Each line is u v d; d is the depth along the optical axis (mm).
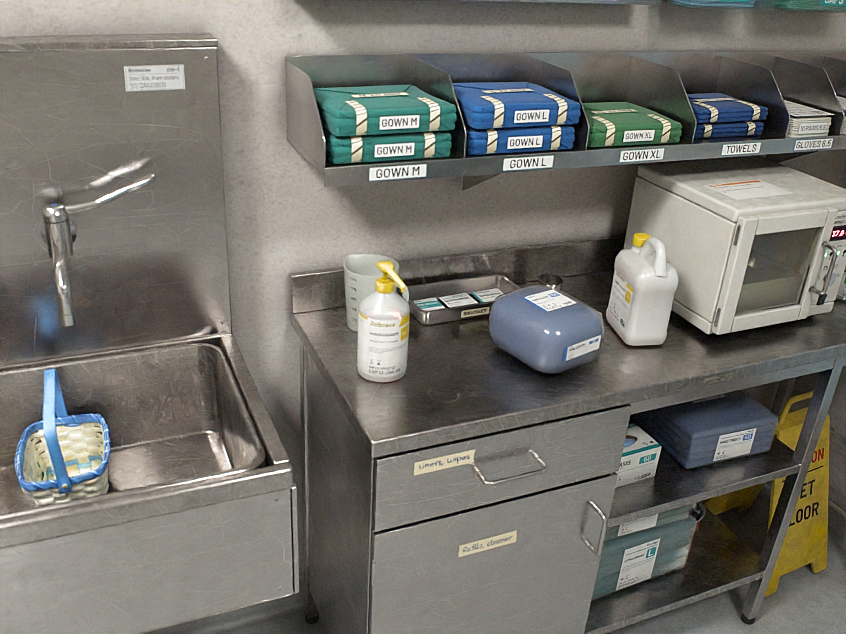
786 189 1759
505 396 1504
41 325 1495
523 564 1654
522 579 1674
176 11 1426
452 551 1550
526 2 1683
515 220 1914
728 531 2244
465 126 1541
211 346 1612
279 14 1499
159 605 1294
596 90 1831
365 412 1432
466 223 1864
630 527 1939
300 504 2034
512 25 1693
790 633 2177
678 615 2220
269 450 1313
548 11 1712
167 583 1281
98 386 1568
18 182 1371
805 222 1670
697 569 2105
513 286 1857
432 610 1604
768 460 1959
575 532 1675
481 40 1681
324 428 1693
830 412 2487
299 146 1521
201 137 1463
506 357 1636
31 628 1216
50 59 1309
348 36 1568
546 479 1566
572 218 1979
